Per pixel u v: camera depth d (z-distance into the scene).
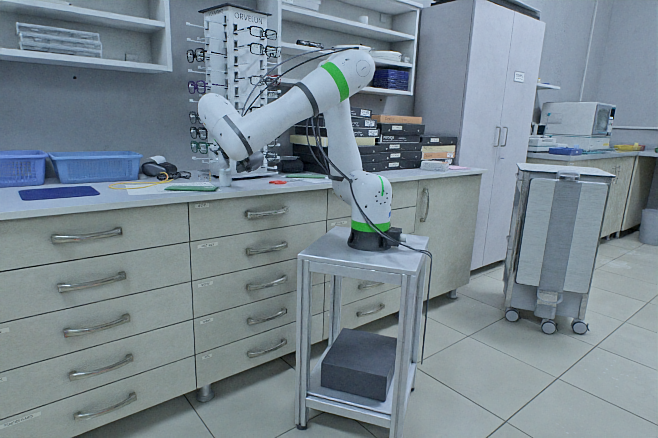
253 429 1.495
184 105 1.892
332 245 1.455
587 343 2.176
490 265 3.334
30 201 1.187
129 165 1.585
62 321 1.213
